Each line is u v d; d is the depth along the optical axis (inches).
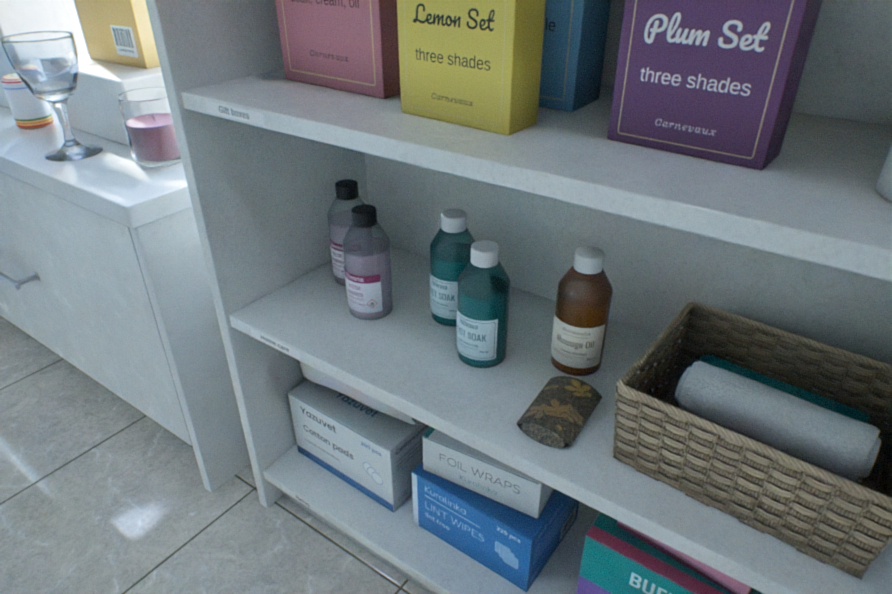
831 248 14.09
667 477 22.16
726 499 20.76
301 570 35.39
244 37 27.80
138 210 30.17
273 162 31.24
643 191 16.36
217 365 37.34
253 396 35.08
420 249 37.09
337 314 31.84
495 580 31.28
